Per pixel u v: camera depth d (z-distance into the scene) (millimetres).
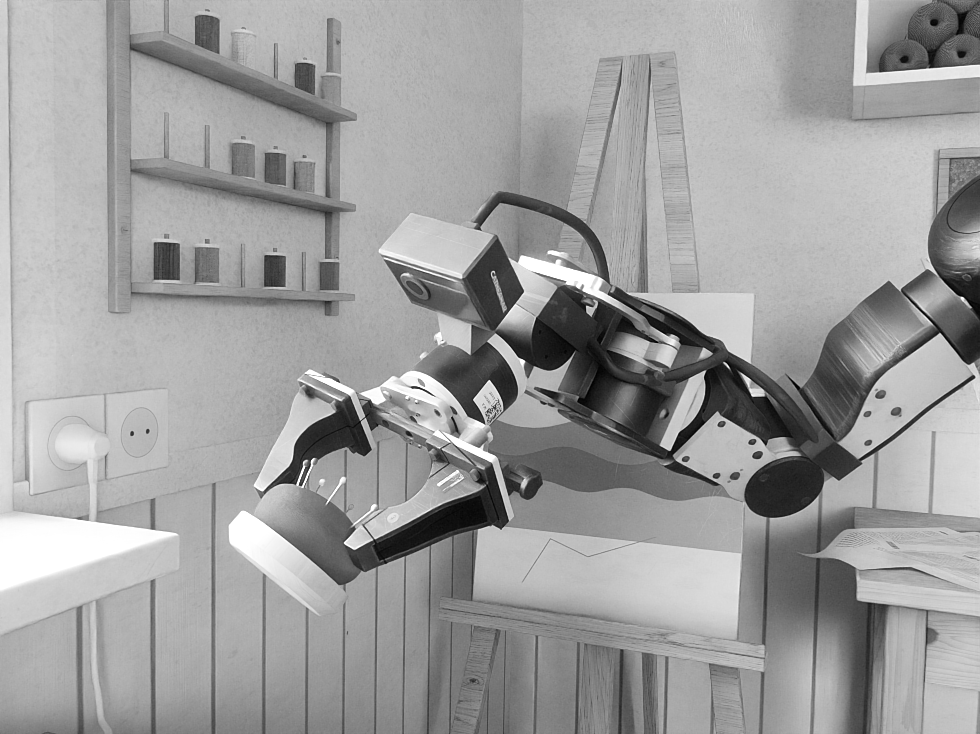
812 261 1673
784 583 1717
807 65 1661
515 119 1849
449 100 1545
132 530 687
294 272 1132
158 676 931
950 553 1292
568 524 1319
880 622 1562
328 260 1144
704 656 1191
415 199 1438
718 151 1729
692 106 1744
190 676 977
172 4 913
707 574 1236
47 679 799
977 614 1121
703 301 1285
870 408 595
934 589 1139
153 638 922
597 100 1400
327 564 437
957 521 1530
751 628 1745
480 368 499
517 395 522
